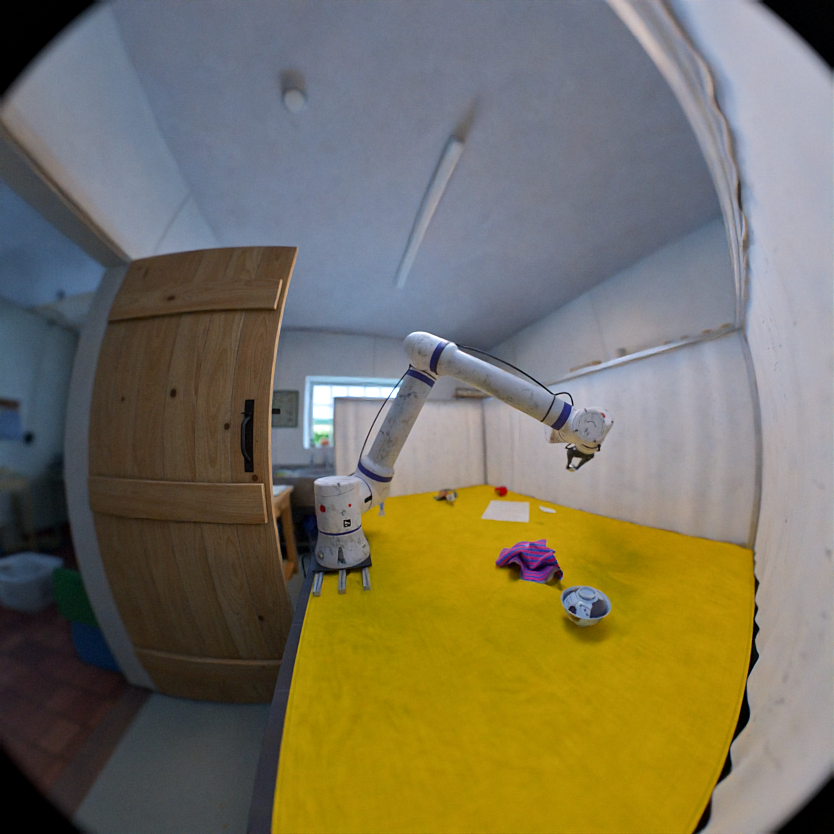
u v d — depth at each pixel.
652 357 0.627
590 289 1.560
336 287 1.631
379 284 1.662
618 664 0.185
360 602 0.446
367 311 2.074
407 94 0.350
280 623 0.495
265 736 0.098
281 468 2.129
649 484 0.643
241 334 0.545
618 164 0.486
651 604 0.279
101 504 0.280
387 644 0.318
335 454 1.408
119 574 0.276
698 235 0.610
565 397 1.083
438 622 0.383
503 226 1.067
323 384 2.611
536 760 0.086
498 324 2.419
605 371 0.844
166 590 0.354
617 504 0.776
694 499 0.462
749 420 0.305
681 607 0.229
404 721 0.162
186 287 0.445
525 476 1.388
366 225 1.049
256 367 0.561
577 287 1.581
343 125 0.447
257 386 0.560
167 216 0.420
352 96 0.332
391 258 1.368
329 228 1.024
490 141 0.547
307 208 0.846
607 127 0.338
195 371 0.480
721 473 0.384
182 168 0.342
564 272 1.421
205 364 0.495
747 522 0.277
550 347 2.122
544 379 2.239
